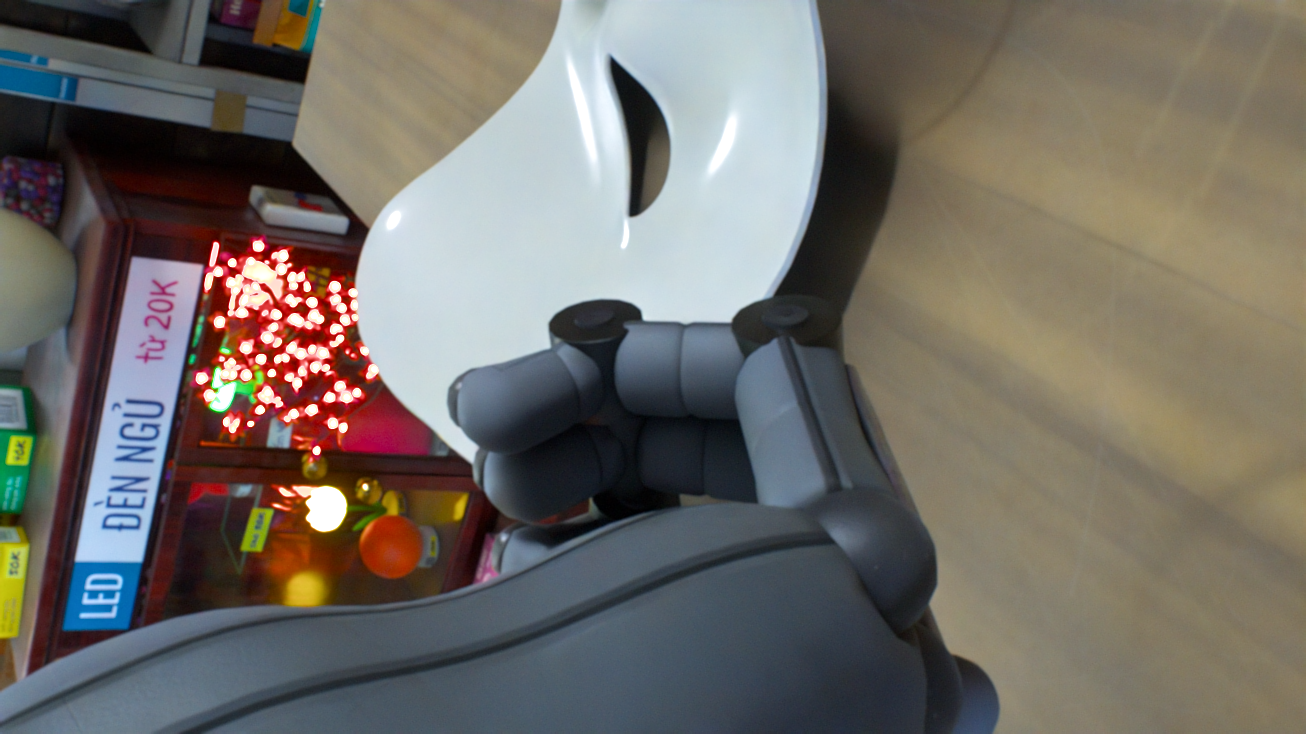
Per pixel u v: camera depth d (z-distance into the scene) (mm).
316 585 1918
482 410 149
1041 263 214
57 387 1513
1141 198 199
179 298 1495
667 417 164
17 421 1614
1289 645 173
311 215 1566
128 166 1613
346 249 1551
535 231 349
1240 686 179
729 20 274
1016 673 211
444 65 428
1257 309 181
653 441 163
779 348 144
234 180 1689
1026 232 217
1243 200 184
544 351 153
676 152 300
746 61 273
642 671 100
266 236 1510
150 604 1627
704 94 288
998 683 214
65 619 1606
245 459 1598
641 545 107
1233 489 182
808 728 106
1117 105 204
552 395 151
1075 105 211
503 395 149
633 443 165
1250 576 179
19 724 89
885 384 242
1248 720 177
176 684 91
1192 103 193
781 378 139
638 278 303
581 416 156
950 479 226
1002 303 220
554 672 98
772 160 265
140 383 1518
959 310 228
